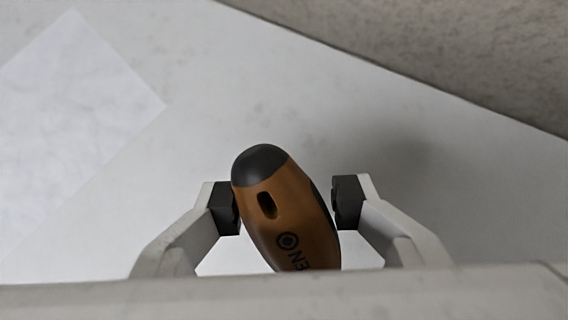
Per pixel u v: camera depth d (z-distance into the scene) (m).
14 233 0.267
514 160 0.233
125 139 0.276
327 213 0.094
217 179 0.257
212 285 0.057
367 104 0.257
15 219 0.270
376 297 0.052
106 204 0.264
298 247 0.086
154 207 0.258
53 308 0.055
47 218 0.267
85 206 0.266
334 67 0.269
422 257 0.067
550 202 0.223
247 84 0.275
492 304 0.050
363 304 0.052
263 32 0.286
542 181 0.227
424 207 0.232
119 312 0.053
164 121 0.276
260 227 0.085
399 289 0.054
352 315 0.050
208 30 0.293
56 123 0.289
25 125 0.292
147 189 0.263
